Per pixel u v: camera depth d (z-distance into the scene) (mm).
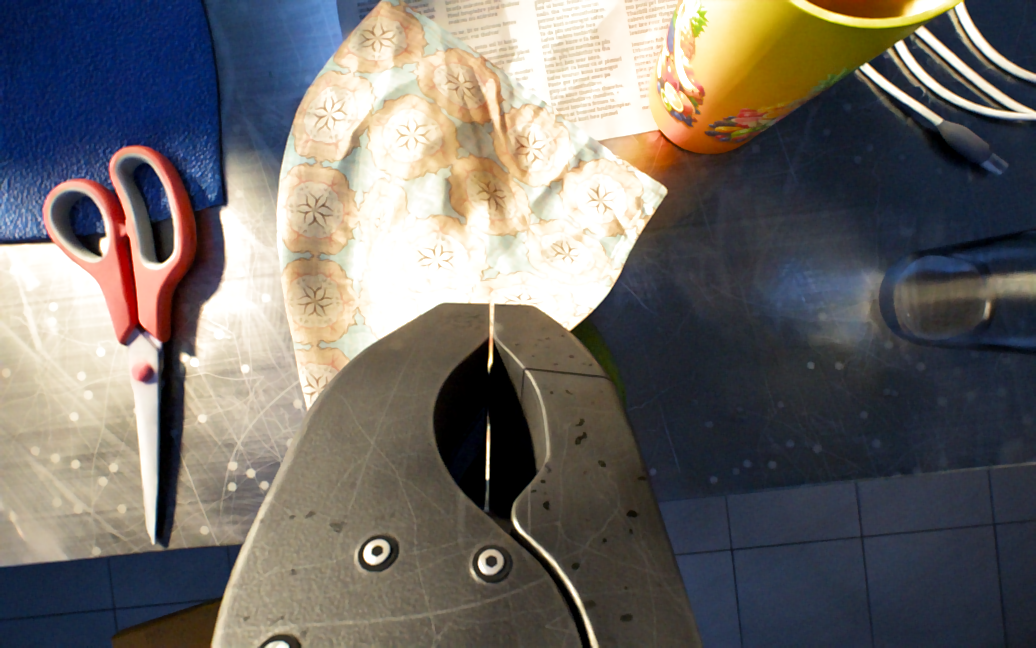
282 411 268
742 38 157
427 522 73
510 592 65
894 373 257
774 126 257
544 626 62
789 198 258
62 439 272
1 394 273
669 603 65
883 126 255
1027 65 253
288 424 268
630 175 258
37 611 1212
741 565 1155
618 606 65
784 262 258
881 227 256
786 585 1152
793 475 260
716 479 261
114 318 258
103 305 270
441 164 223
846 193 257
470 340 118
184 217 257
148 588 1202
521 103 258
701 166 259
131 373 262
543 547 71
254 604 62
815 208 257
